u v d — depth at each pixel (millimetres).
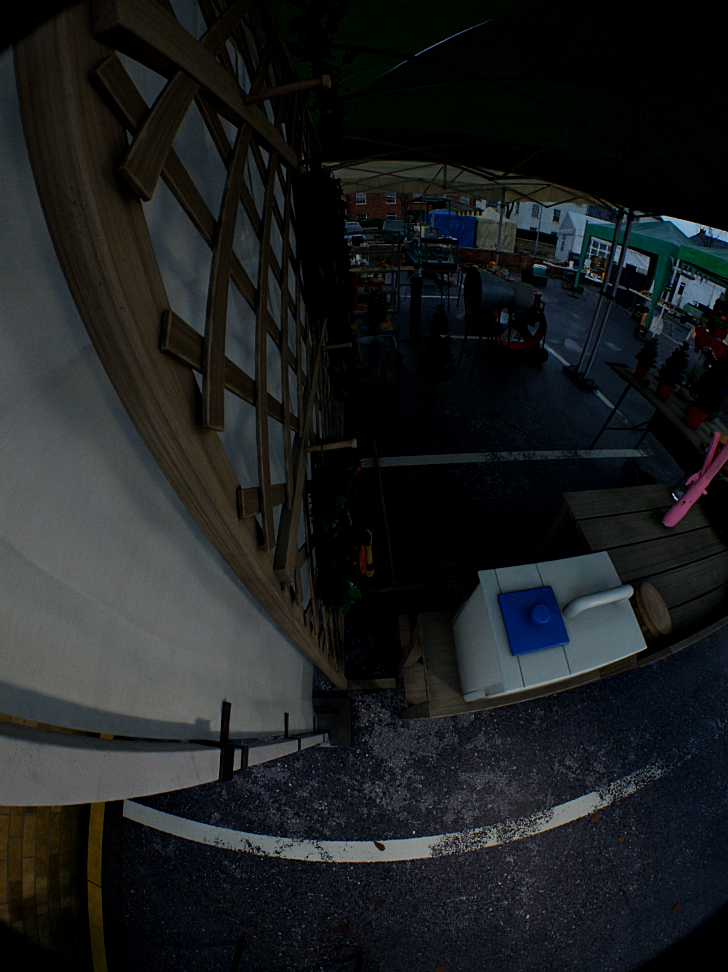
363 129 1372
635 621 369
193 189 135
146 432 167
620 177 1312
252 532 288
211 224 170
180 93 76
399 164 3029
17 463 140
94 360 207
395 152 1497
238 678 474
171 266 310
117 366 132
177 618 331
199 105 107
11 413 134
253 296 280
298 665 915
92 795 96
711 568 537
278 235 865
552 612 402
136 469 282
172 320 143
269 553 337
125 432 259
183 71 67
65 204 66
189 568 370
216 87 101
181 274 341
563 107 780
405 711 920
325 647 684
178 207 302
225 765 262
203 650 385
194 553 386
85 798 89
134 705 207
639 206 1412
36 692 115
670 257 3239
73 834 510
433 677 567
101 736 921
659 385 1409
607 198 1479
